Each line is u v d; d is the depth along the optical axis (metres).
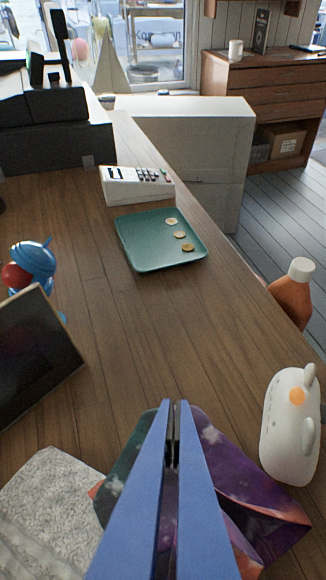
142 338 0.471
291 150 2.849
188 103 1.765
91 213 0.698
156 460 0.094
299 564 0.297
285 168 2.904
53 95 0.739
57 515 0.292
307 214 2.403
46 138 0.770
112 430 0.378
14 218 0.677
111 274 0.565
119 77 2.137
